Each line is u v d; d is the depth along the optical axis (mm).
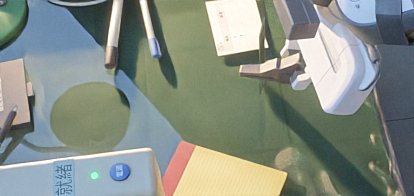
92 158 798
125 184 781
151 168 792
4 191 779
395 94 2022
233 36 1181
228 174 1045
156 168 806
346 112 869
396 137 1952
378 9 661
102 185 781
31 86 1122
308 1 797
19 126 1094
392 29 667
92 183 782
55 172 789
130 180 783
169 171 1049
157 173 812
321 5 846
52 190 779
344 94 842
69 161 796
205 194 1030
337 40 851
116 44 1163
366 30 684
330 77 860
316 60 883
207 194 1030
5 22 1184
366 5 670
